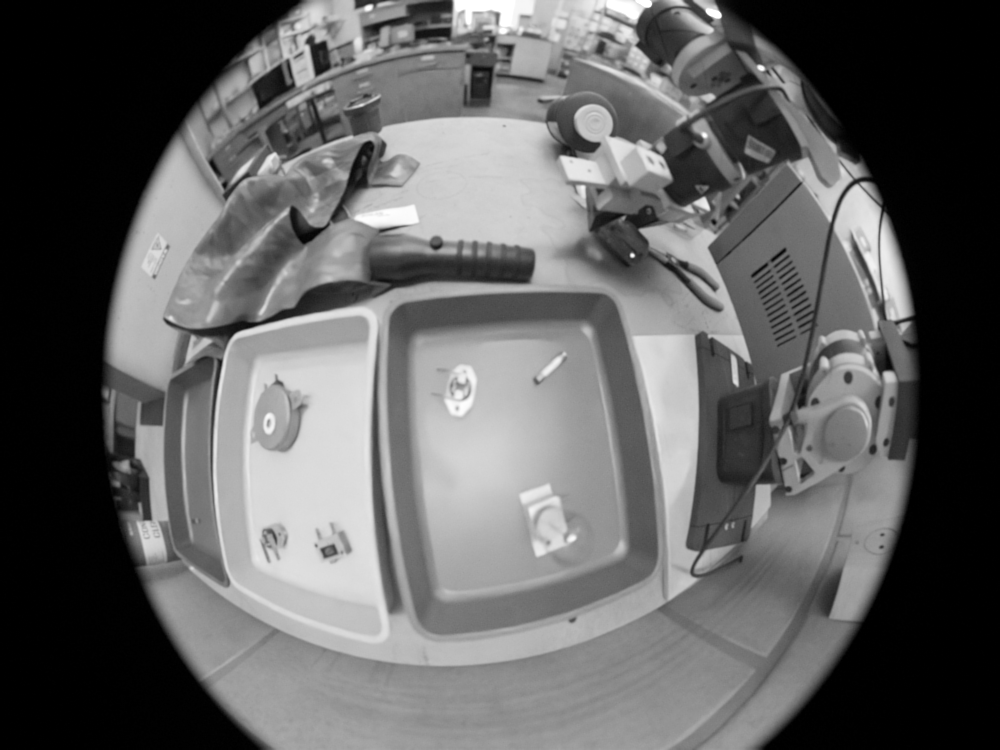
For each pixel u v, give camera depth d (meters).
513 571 0.148
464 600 0.135
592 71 0.432
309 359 0.159
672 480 0.174
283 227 0.120
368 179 0.209
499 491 0.160
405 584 0.105
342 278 0.145
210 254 0.084
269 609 0.096
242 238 0.113
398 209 0.202
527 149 0.270
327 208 0.170
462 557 0.146
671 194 0.126
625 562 0.150
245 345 0.127
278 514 0.125
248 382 0.138
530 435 0.172
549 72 2.807
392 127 0.261
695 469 0.180
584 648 0.133
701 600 0.135
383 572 0.119
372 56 0.443
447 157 0.243
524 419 0.174
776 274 0.192
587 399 0.185
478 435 0.167
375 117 0.182
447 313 0.164
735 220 0.239
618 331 0.169
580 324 0.198
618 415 0.177
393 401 0.138
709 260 0.279
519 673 0.116
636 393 0.156
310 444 0.145
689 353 0.208
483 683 0.106
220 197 0.126
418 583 0.119
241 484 0.116
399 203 0.212
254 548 0.108
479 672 0.118
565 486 0.167
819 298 0.056
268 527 0.114
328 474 0.143
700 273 0.251
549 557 0.154
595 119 0.184
